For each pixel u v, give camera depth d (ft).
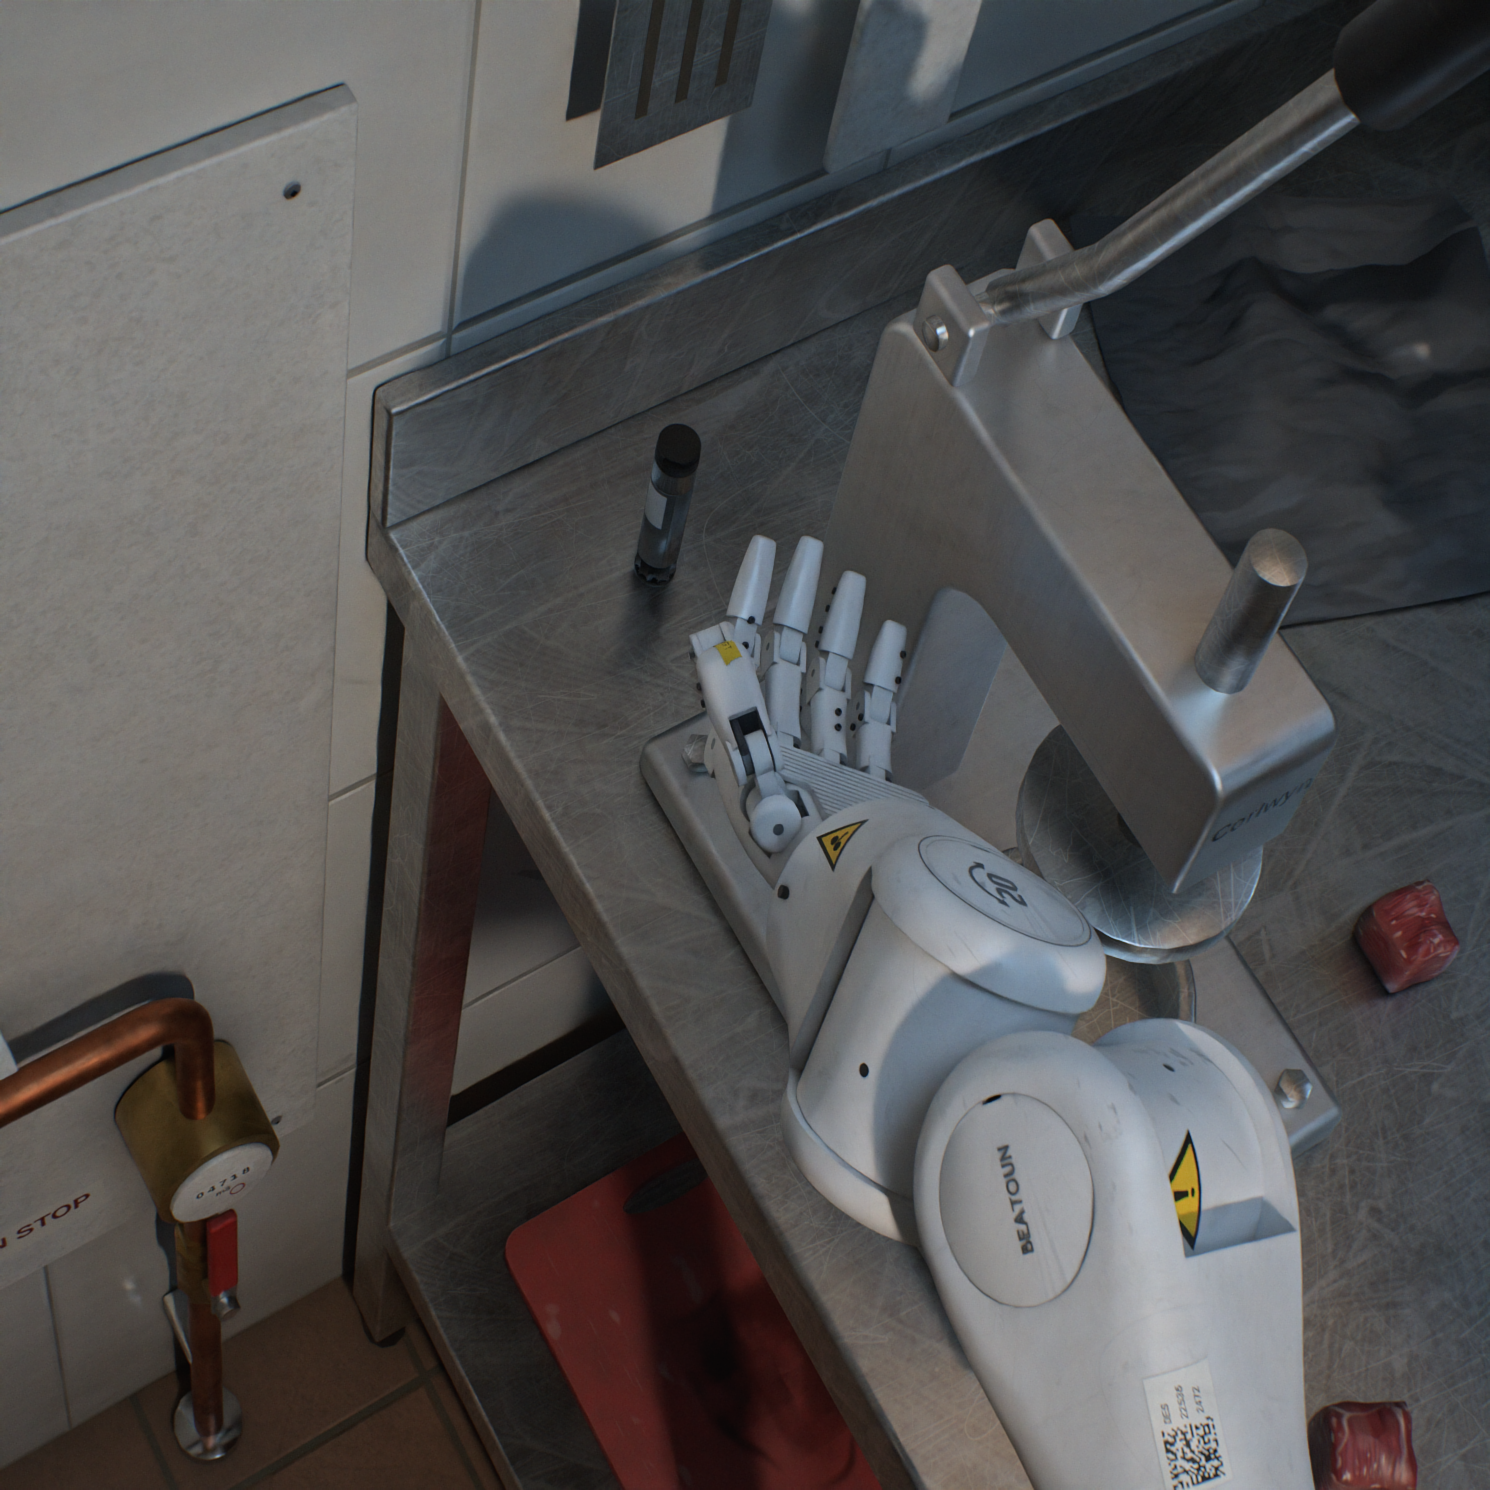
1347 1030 3.936
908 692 3.632
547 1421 5.743
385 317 3.802
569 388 4.100
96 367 3.444
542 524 4.150
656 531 4.014
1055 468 3.205
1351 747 4.177
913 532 3.441
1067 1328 2.426
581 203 3.869
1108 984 3.812
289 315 3.593
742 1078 3.755
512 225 3.813
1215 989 3.851
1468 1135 3.883
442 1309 5.826
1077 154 4.462
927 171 4.258
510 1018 6.023
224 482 3.791
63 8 3.023
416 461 4.008
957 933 2.562
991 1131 2.481
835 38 3.926
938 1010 2.586
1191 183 2.805
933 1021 2.590
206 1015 4.738
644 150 3.861
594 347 4.055
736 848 3.844
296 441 3.818
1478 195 4.789
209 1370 6.018
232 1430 6.378
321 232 3.502
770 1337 5.865
